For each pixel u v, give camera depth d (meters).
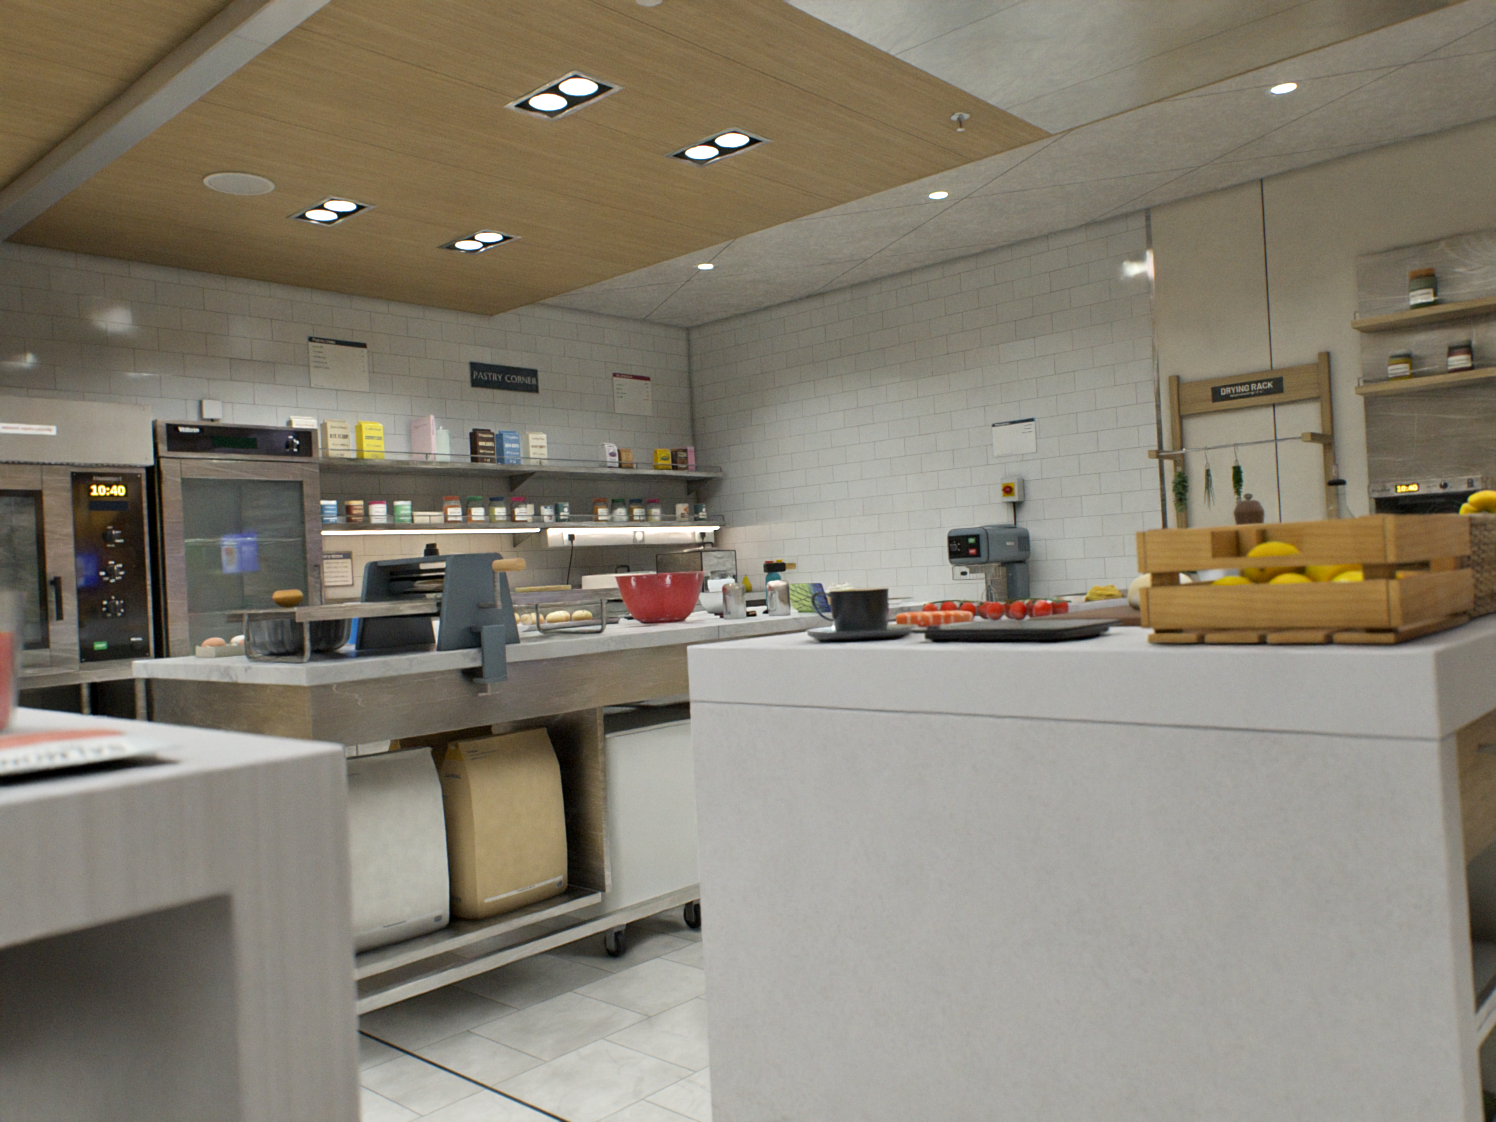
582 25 3.070
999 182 4.871
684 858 3.312
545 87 3.432
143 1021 0.839
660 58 3.287
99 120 3.458
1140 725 1.231
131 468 4.267
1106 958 1.263
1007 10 3.117
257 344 5.349
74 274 4.807
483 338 6.254
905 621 1.820
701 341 7.316
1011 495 5.800
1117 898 1.253
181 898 0.713
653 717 3.416
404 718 2.564
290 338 5.465
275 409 5.395
